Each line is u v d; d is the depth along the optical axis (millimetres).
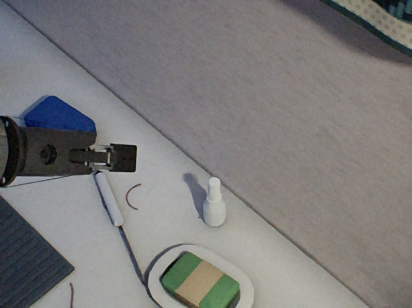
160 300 872
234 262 923
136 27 942
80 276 912
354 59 649
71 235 952
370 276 843
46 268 911
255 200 962
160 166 1024
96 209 978
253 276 909
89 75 1144
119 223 957
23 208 981
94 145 781
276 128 820
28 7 1205
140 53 976
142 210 976
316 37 673
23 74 1149
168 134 1056
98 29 1036
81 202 986
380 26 557
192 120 971
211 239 945
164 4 853
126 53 1010
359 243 821
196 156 1025
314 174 813
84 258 929
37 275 904
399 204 720
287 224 931
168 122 1032
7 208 974
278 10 694
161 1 855
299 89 743
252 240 943
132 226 960
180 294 864
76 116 1044
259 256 927
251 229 954
